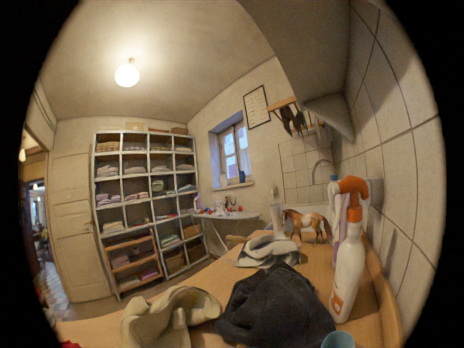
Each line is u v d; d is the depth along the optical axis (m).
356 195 0.139
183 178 2.524
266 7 0.114
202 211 1.835
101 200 1.083
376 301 0.082
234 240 0.689
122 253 1.260
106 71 0.619
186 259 2.189
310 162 1.135
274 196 1.445
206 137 2.179
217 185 2.229
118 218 1.427
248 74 1.493
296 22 0.132
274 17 0.133
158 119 2.103
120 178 1.269
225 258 0.528
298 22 0.131
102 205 1.037
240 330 0.169
